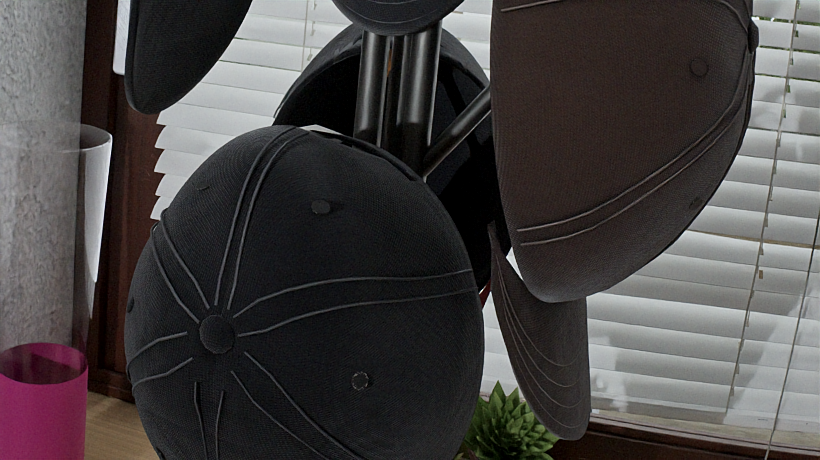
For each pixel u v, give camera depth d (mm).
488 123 641
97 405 1191
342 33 613
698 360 934
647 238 395
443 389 382
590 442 1016
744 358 906
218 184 387
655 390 941
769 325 904
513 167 385
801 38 877
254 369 359
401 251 381
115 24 1177
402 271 378
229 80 1081
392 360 367
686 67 371
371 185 394
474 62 610
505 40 387
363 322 361
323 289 356
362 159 410
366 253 367
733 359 908
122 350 1215
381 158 426
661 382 945
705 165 384
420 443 379
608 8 376
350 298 359
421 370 375
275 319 356
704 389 929
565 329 448
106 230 1208
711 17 376
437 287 391
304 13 1046
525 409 852
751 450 960
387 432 368
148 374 381
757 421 896
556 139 377
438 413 381
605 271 402
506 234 606
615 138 373
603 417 1035
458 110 664
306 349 354
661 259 941
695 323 924
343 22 1028
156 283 388
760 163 906
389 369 366
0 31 1027
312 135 409
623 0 376
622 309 953
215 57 558
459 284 402
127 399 1204
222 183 385
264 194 371
